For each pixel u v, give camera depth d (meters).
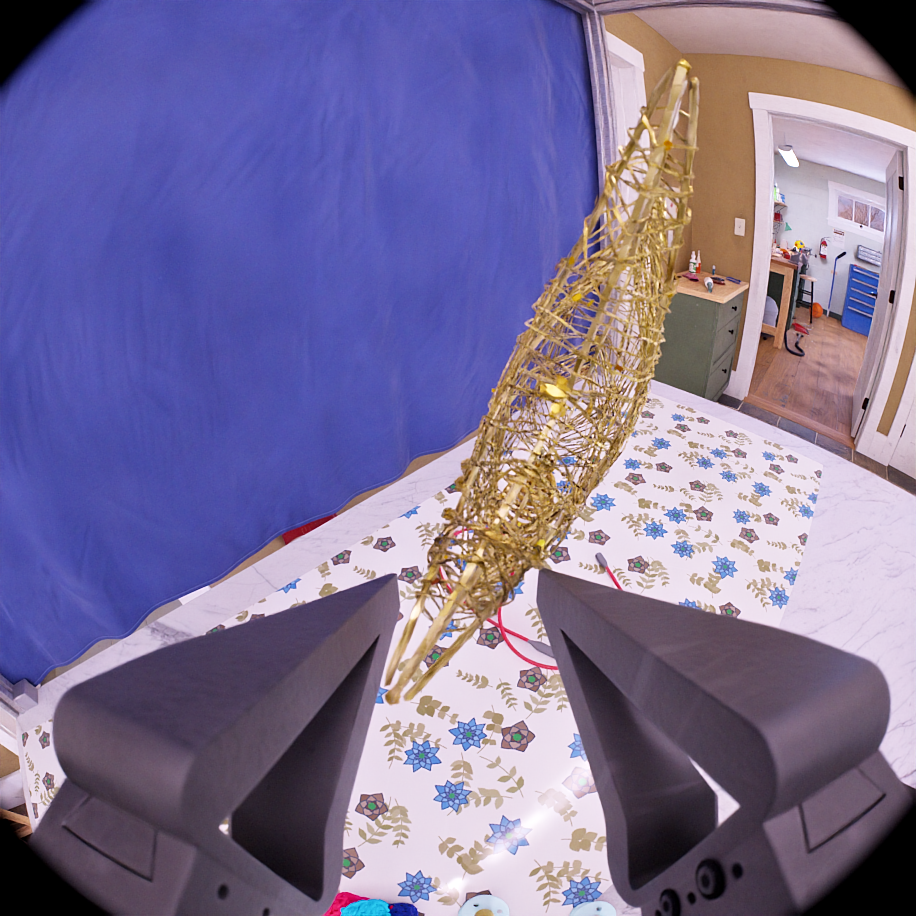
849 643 0.343
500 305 0.791
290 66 0.353
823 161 3.072
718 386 2.283
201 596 0.558
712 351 1.901
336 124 0.439
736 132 1.595
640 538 0.585
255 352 0.523
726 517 0.589
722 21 0.898
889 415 1.573
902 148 0.772
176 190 0.357
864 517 0.511
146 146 0.297
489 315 0.789
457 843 0.273
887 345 1.467
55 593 0.393
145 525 0.481
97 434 0.397
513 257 0.755
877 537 0.466
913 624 0.307
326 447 0.649
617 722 0.058
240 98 0.339
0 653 0.303
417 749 0.366
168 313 0.414
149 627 0.500
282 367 0.551
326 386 0.615
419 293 0.660
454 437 0.836
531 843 0.265
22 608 0.343
